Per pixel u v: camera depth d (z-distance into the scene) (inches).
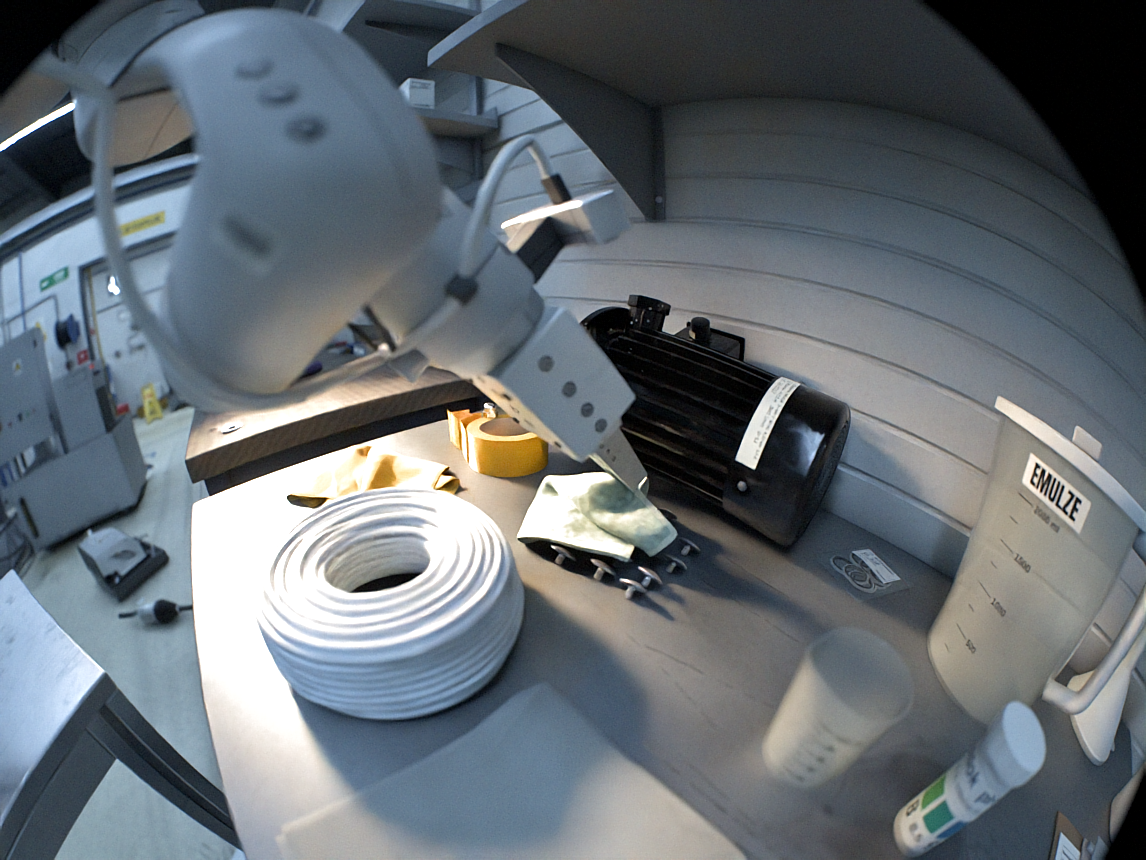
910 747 6.07
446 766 7.12
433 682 7.91
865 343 11.62
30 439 57.25
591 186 18.24
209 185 2.07
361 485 17.06
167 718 39.95
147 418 183.64
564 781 6.67
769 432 10.76
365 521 10.97
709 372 12.58
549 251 7.68
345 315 4.33
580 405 8.81
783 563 12.43
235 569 12.75
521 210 22.81
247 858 5.22
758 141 10.36
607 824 5.94
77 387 64.23
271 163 2.09
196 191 2.18
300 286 3.24
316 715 8.27
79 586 61.06
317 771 7.10
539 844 5.88
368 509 11.43
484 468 18.04
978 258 5.63
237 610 11.04
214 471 19.70
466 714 8.48
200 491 97.17
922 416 10.64
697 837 5.52
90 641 48.62
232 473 21.45
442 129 19.36
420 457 20.07
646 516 12.08
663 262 17.58
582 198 6.55
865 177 7.81
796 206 11.01
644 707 8.45
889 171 6.77
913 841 3.89
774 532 11.88
